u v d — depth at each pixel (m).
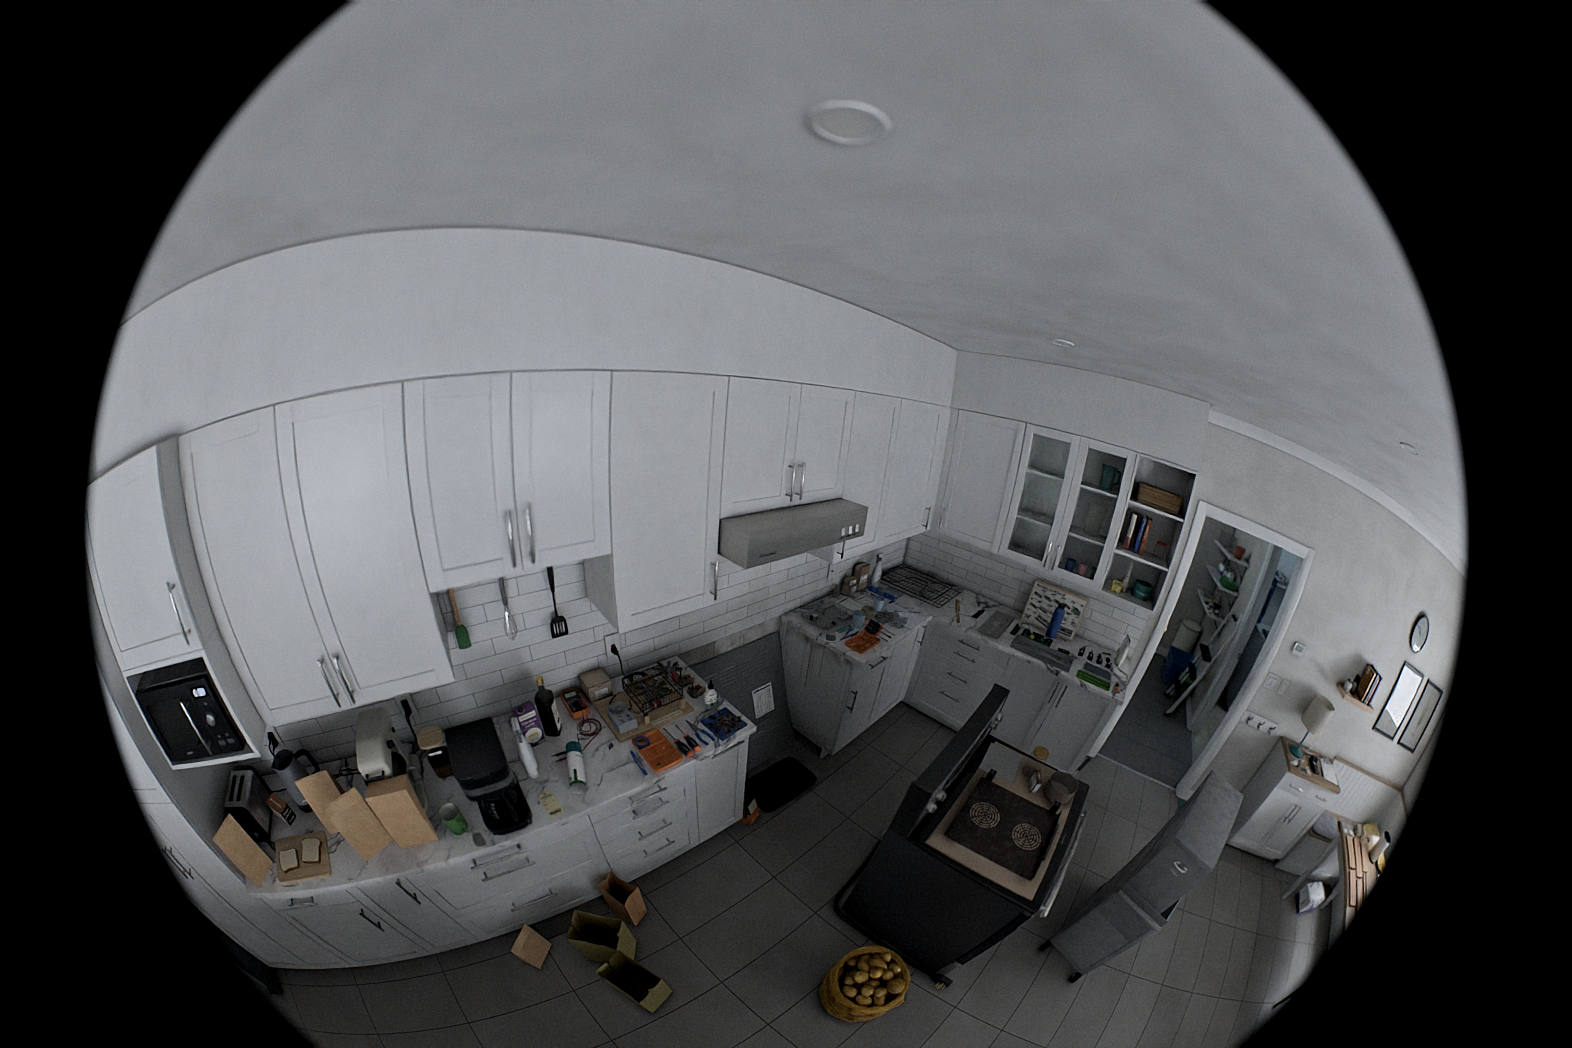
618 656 1.815
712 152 0.541
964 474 2.795
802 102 0.379
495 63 0.189
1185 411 1.609
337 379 0.614
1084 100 0.207
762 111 0.409
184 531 0.271
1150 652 2.159
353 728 1.002
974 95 0.286
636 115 0.401
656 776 1.406
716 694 1.803
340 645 0.753
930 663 2.938
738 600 2.354
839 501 2.088
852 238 0.947
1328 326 0.224
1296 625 1.243
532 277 0.901
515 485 1.067
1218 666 2.446
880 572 3.159
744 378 1.509
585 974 1.061
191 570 0.297
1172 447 1.721
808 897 1.663
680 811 1.637
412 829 0.806
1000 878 0.999
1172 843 0.815
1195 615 3.498
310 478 0.620
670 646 2.108
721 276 1.307
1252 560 2.310
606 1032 0.792
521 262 0.860
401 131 0.234
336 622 0.743
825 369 1.813
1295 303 0.274
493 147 0.394
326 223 0.360
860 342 1.916
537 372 1.005
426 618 0.957
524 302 0.916
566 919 1.319
